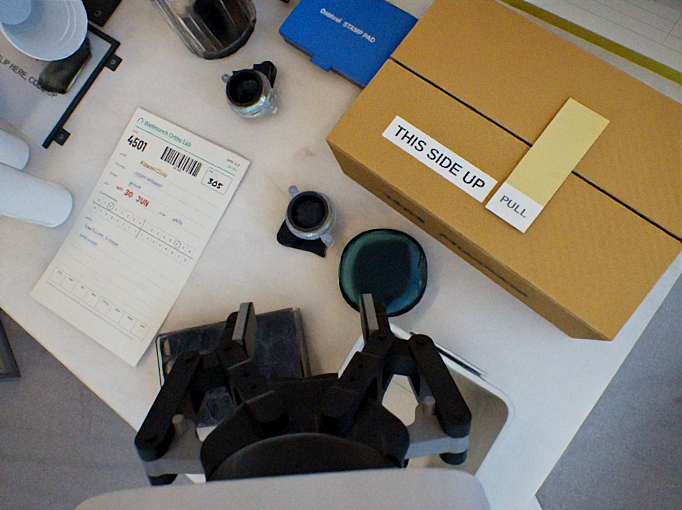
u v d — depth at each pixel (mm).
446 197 313
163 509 90
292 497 91
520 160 307
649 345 1146
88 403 1407
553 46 314
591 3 380
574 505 1125
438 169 317
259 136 433
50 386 1440
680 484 1090
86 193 460
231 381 210
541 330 362
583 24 379
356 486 93
